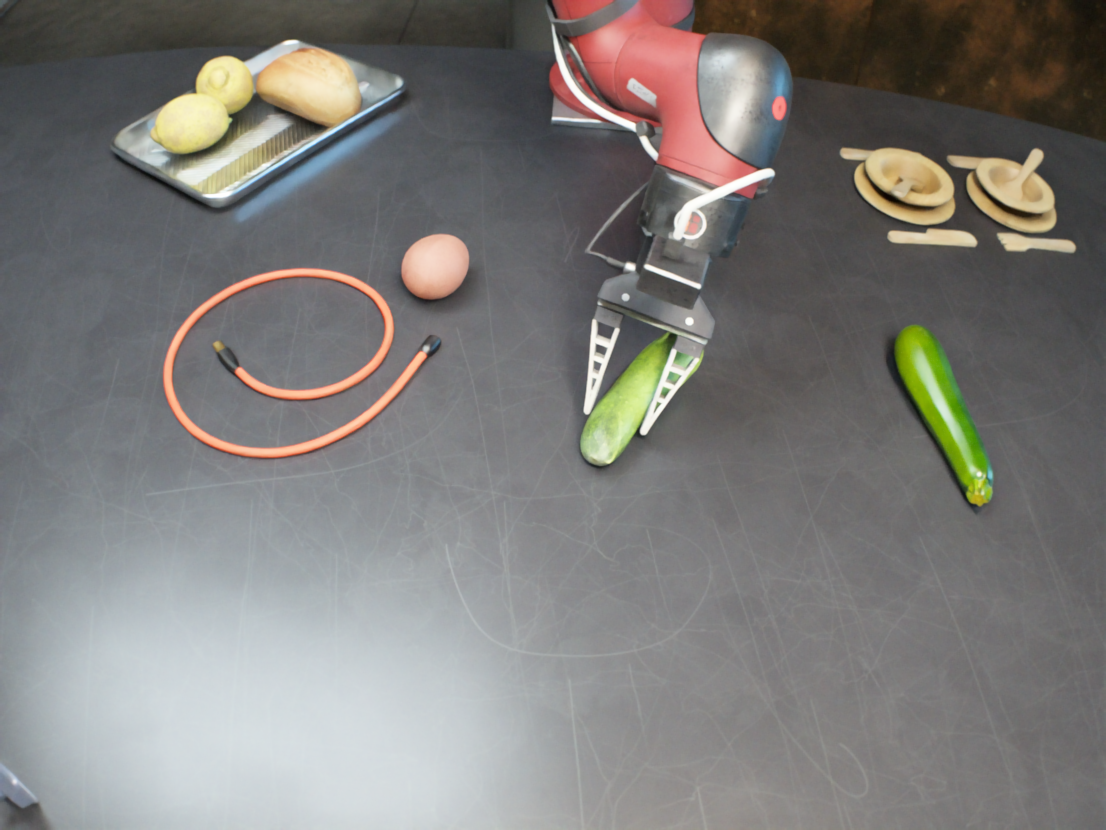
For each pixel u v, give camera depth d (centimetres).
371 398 87.2
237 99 113.2
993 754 66.5
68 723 64.0
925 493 83.5
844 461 85.5
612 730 67.7
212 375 88.0
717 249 74.3
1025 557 79.2
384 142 114.6
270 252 100.0
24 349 89.1
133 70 127.5
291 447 82.0
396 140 115.0
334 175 109.7
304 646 70.6
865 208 111.9
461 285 97.8
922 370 87.5
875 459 85.8
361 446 83.5
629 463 84.0
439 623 72.7
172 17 326.6
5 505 76.5
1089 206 119.2
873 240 107.7
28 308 93.1
